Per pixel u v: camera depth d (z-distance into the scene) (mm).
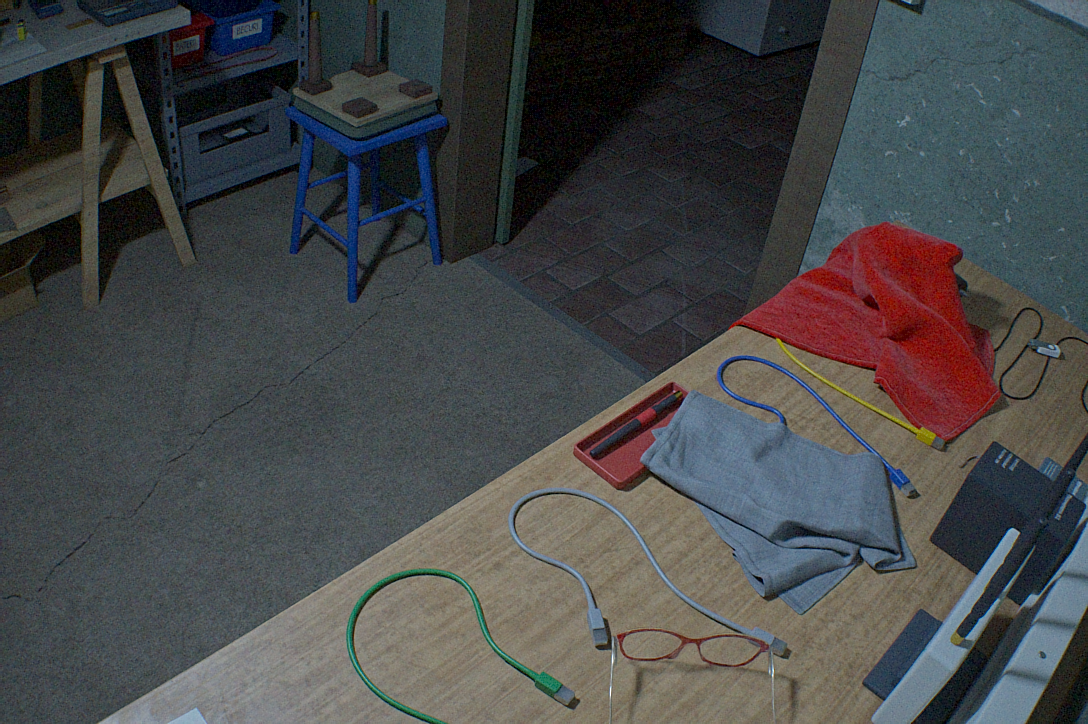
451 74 2163
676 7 3826
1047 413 1103
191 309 2239
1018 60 1193
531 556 848
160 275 2335
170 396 1991
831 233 1592
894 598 849
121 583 1590
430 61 2206
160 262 2380
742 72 3956
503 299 2410
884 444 1022
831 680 770
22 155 2209
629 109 3463
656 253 2673
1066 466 664
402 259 2503
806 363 1122
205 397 2004
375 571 814
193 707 679
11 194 2050
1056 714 746
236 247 2468
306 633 753
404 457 1940
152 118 2497
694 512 913
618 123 3345
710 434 982
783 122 3568
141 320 2183
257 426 1956
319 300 2323
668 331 2386
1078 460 653
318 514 1792
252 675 712
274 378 2080
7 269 2213
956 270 1354
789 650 793
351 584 799
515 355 2240
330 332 2229
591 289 2494
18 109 2300
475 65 2144
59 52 1682
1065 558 809
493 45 2148
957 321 1144
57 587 1553
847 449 1009
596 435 971
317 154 2808
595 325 2370
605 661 768
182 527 1716
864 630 816
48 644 1454
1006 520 825
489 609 797
